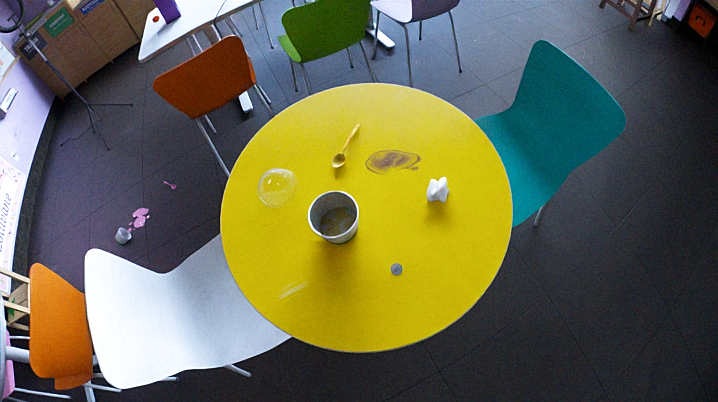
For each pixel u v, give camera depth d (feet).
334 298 1.786
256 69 7.140
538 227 4.132
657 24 6.663
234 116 6.347
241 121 6.222
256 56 7.466
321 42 4.149
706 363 2.048
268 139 2.532
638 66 5.605
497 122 3.451
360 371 3.530
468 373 3.288
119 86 8.432
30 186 6.364
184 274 3.013
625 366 2.706
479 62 6.162
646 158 4.299
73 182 6.379
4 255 4.417
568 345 3.154
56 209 5.993
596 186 4.261
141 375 1.788
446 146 2.235
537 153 3.146
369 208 2.068
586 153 2.525
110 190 5.906
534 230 4.121
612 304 3.254
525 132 3.275
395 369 3.482
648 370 2.519
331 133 2.459
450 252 1.825
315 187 2.217
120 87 8.370
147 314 2.374
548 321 3.405
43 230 5.701
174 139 6.336
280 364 3.693
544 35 6.505
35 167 6.835
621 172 4.282
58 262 5.075
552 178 2.947
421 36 6.900
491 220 1.885
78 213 5.741
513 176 3.095
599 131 2.307
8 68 5.866
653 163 4.210
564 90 2.598
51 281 2.299
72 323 2.365
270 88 6.636
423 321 1.636
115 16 8.355
